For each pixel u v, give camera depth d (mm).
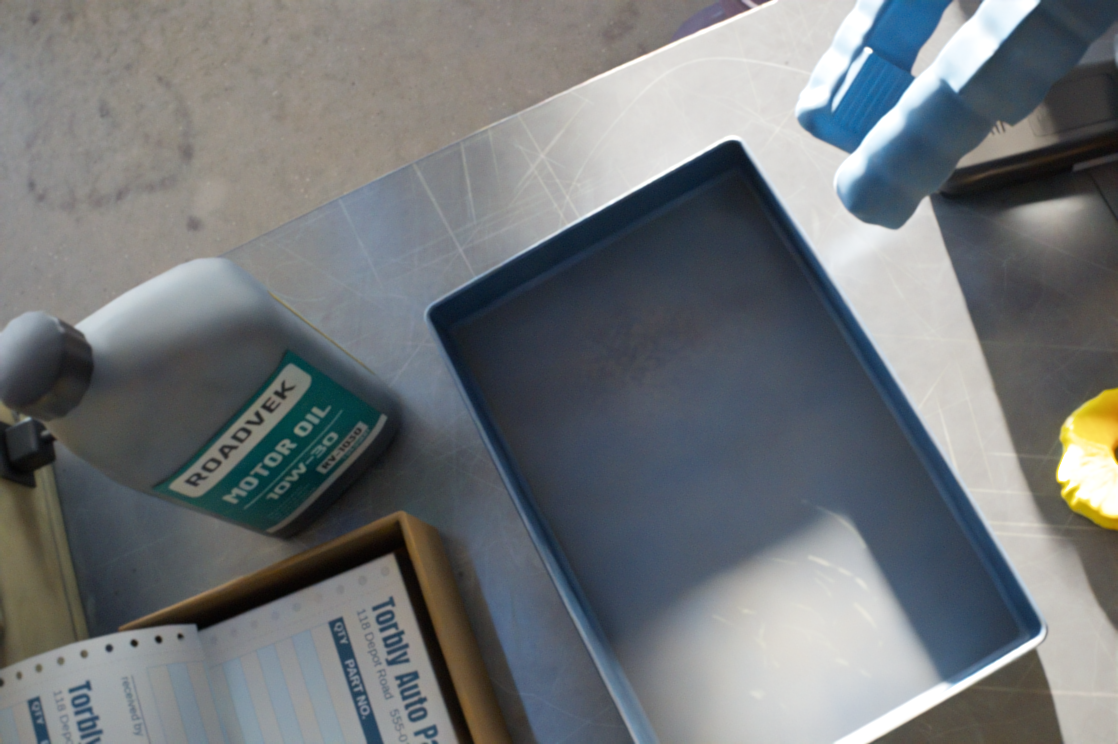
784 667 523
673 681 533
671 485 562
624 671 539
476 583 572
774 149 607
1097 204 558
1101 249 551
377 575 546
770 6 635
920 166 437
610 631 546
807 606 529
